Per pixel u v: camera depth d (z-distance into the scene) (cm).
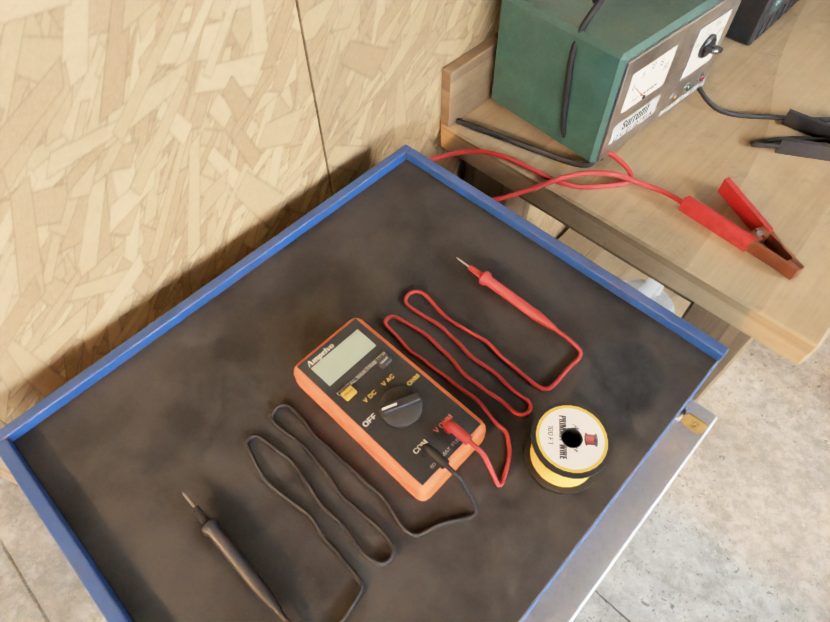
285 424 53.4
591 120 73.9
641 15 69.8
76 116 46.6
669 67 74.0
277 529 48.1
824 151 78.4
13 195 46.5
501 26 76.6
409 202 69.0
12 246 48.8
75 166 48.9
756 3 90.1
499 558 46.6
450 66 78.2
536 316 58.3
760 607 123.4
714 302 69.5
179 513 49.0
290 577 46.1
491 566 46.2
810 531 131.8
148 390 55.6
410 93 76.4
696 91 88.5
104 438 52.9
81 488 50.4
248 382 55.9
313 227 67.0
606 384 55.1
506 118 85.8
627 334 58.1
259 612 44.7
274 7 54.1
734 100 87.1
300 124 65.1
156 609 44.9
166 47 48.7
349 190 68.8
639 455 51.1
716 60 92.9
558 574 50.5
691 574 127.3
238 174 62.6
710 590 125.4
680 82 79.8
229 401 54.8
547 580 45.6
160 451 52.1
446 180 70.0
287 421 53.5
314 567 46.4
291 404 54.5
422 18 69.7
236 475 50.8
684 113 85.6
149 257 60.2
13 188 46.2
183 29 48.9
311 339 58.5
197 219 62.0
